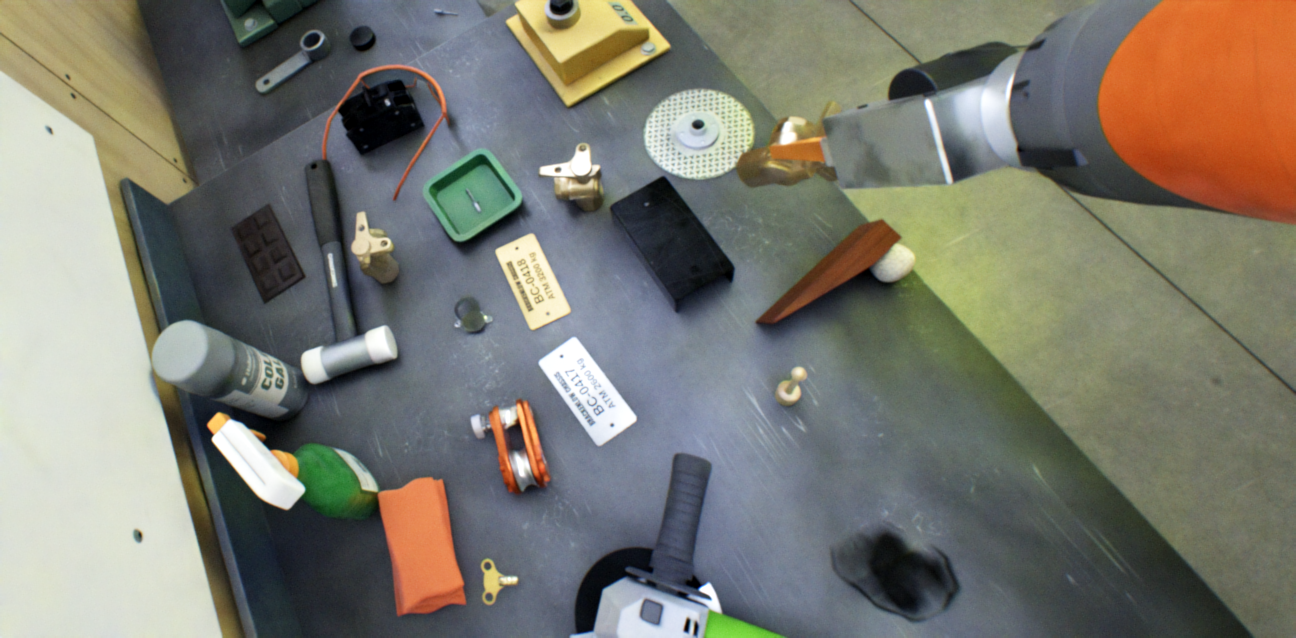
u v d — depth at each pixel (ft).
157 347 2.332
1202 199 0.975
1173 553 1.986
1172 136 0.941
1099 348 4.751
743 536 2.276
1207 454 4.390
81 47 3.698
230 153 4.029
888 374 2.346
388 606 2.481
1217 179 0.920
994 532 2.108
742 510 2.305
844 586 2.154
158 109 4.272
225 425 2.113
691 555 2.079
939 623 2.060
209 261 3.281
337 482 2.367
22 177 2.327
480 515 2.519
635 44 3.063
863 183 1.489
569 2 2.922
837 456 2.293
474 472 2.584
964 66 1.388
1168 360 4.627
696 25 6.587
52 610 1.543
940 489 2.185
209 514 2.505
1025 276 5.036
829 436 2.322
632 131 2.957
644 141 2.916
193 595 1.991
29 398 1.820
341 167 3.289
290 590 2.594
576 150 2.706
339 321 2.872
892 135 1.374
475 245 2.945
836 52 6.102
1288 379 4.427
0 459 1.632
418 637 2.416
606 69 3.072
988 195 5.315
